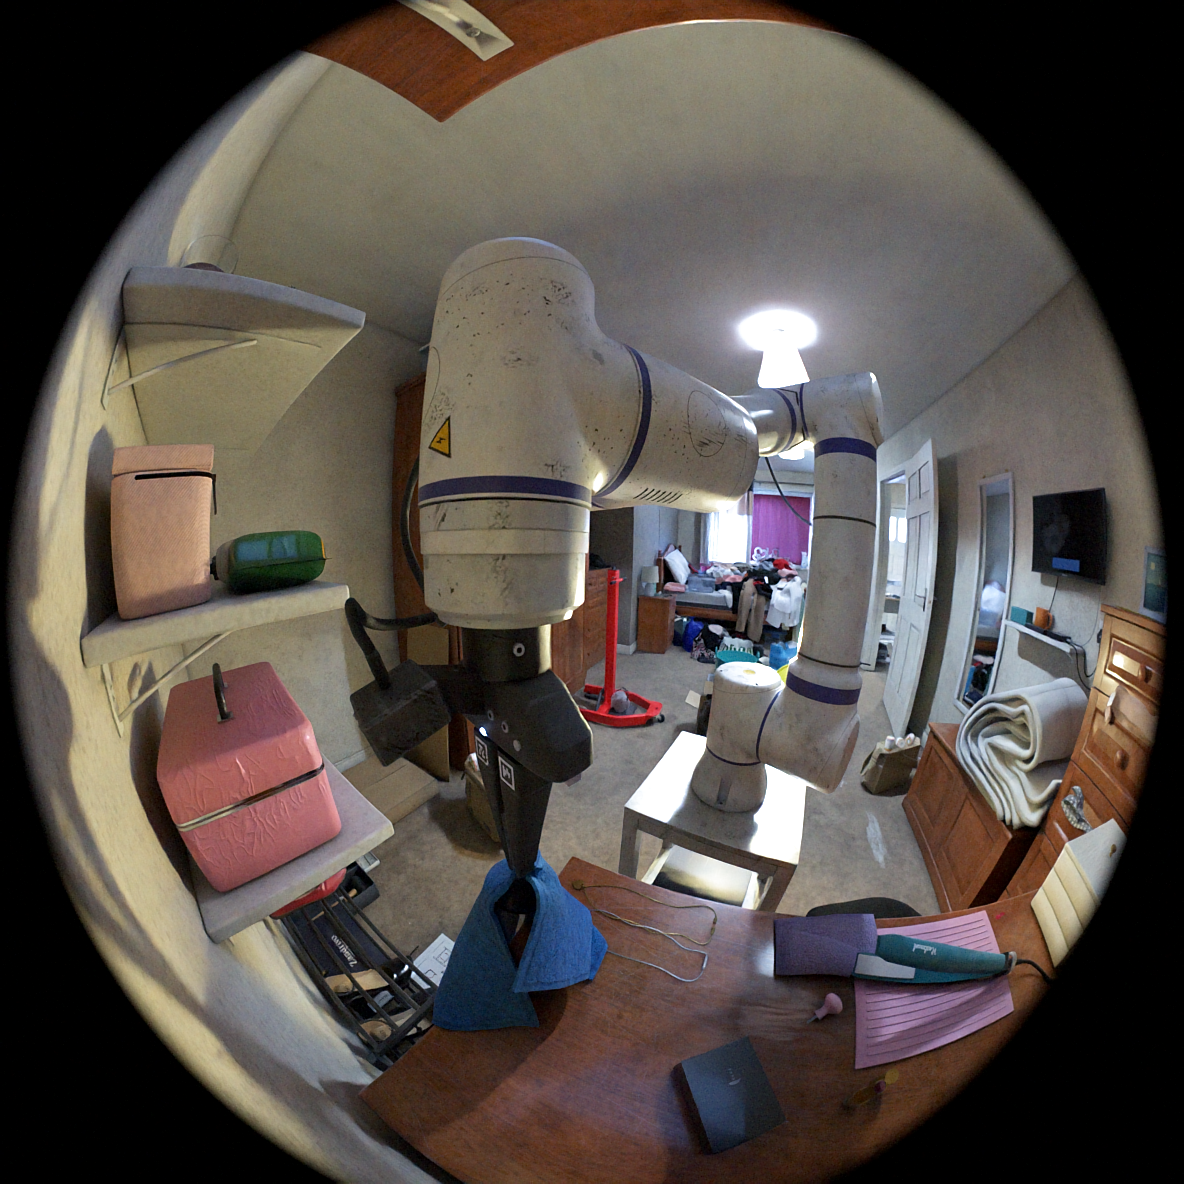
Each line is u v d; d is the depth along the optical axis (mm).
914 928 201
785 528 5094
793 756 538
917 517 1812
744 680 663
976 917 142
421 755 1769
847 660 492
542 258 127
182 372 147
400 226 767
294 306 166
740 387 2313
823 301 1083
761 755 608
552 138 498
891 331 1054
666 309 1478
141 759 120
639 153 552
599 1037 195
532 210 825
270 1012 94
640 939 319
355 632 140
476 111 351
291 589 248
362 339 1356
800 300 1141
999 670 916
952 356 929
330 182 418
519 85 281
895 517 4064
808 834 1229
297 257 684
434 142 431
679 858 900
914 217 352
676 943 307
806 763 514
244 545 212
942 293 593
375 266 949
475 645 177
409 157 459
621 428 173
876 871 896
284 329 188
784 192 566
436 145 445
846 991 174
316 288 929
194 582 159
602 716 2343
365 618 156
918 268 565
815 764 498
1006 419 718
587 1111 111
